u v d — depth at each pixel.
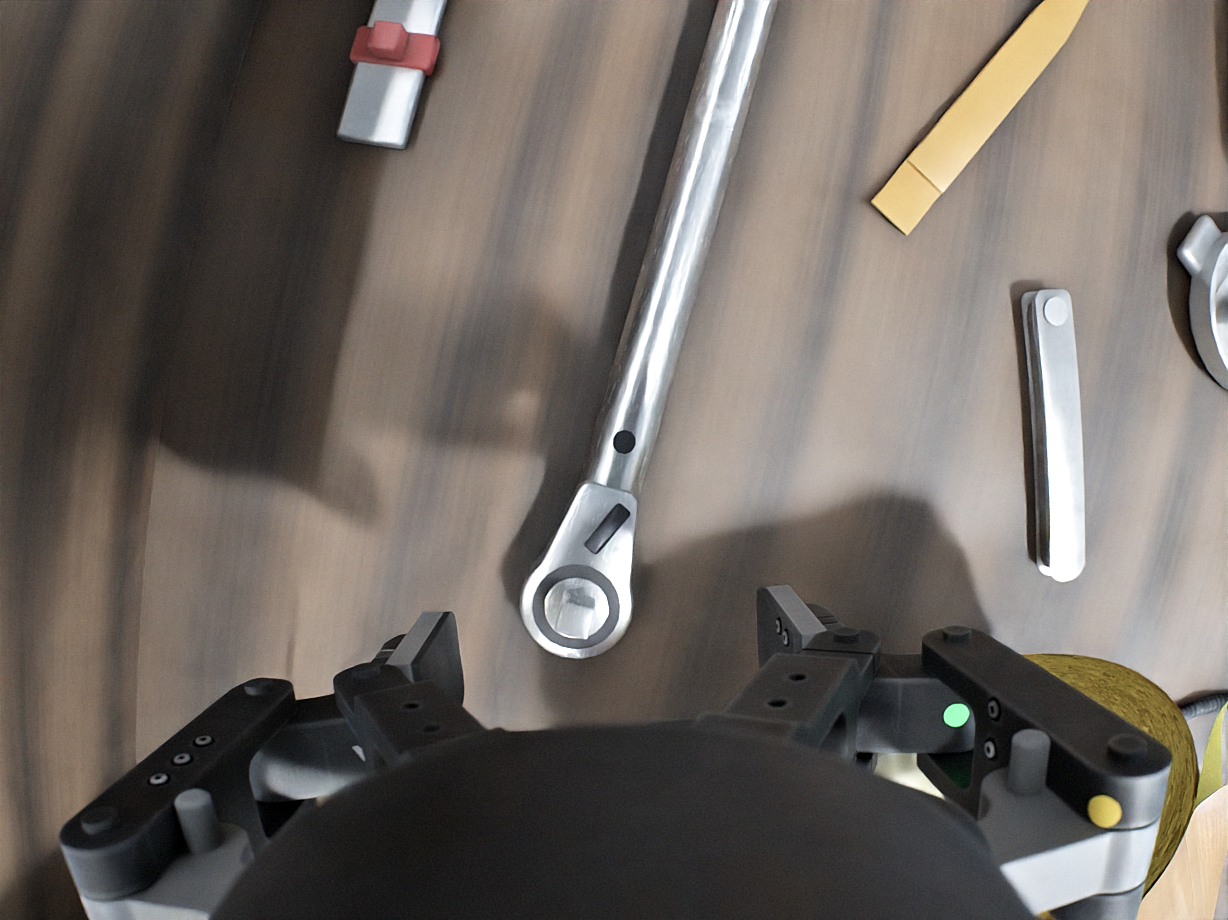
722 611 0.246
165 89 0.186
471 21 0.223
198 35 0.192
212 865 0.087
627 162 0.229
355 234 0.231
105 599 0.220
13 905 0.173
